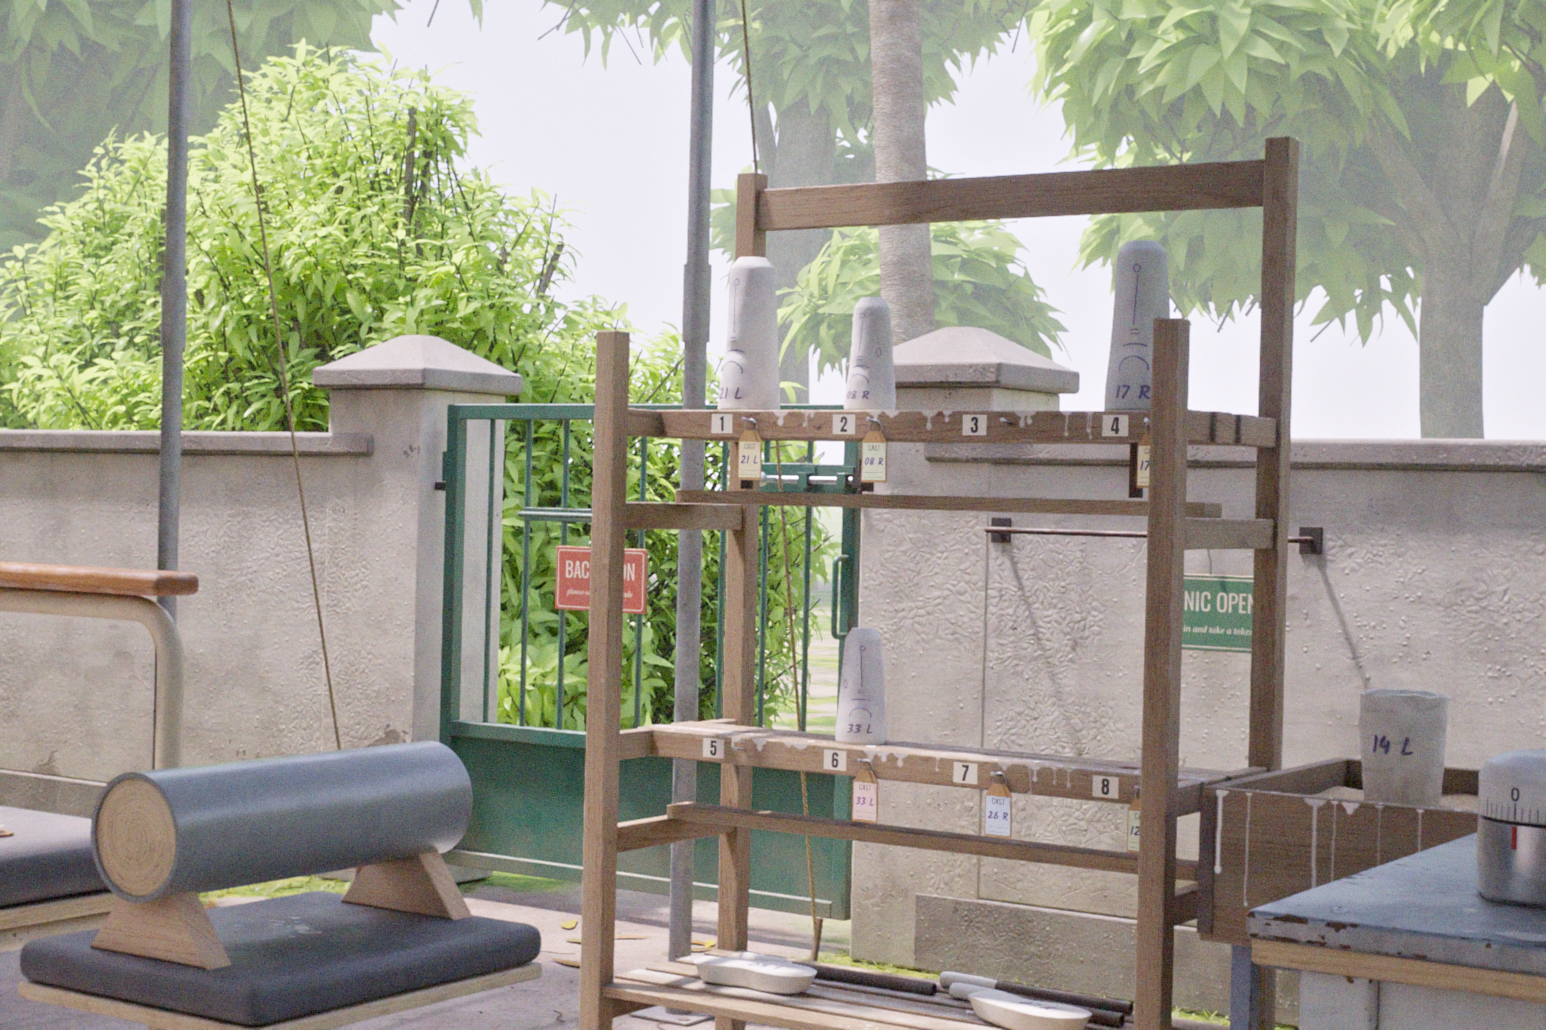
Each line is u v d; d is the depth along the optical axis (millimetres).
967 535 4661
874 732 3668
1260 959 950
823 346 21149
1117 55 17394
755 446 3716
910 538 4733
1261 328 3518
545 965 4686
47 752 6189
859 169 25812
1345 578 4232
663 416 3829
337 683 5606
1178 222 19276
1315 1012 952
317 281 7875
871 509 4785
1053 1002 3599
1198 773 3400
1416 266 20433
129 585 2216
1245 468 4342
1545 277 20110
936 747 3656
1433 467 4132
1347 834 2952
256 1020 1551
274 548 5733
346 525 5594
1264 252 3517
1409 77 19174
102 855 1634
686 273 4238
